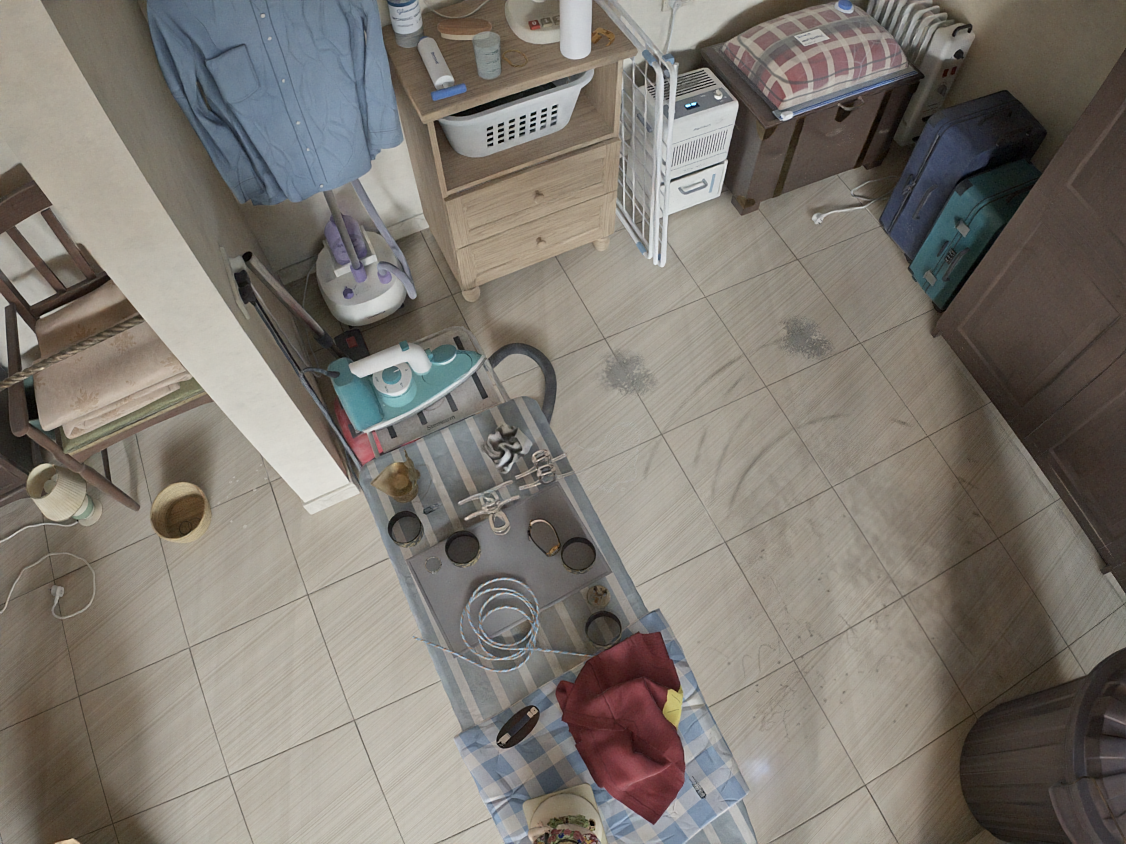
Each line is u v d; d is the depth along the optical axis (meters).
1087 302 1.918
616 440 2.456
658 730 1.219
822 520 2.344
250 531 2.306
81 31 0.969
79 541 2.275
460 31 1.944
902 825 1.957
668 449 2.443
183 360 1.500
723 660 2.160
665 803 1.182
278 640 2.163
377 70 1.706
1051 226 1.928
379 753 2.034
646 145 2.568
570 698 1.250
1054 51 2.278
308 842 1.923
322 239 2.626
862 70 2.460
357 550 2.287
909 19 2.610
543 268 2.744
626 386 2.540
